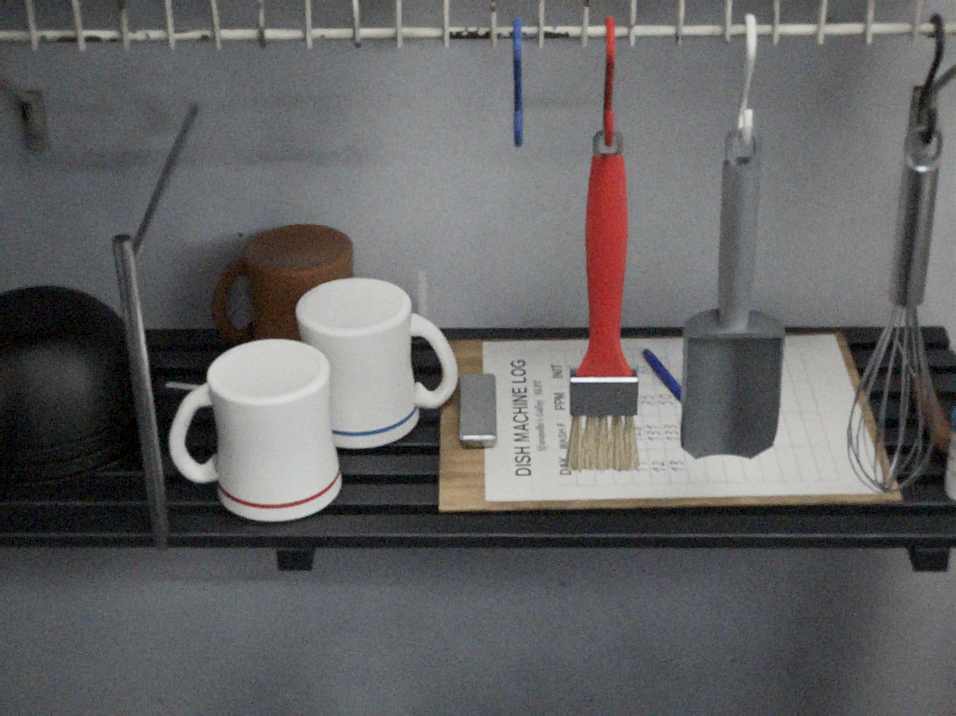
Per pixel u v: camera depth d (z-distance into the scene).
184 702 1.714
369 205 1.442
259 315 1.399
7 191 1.445
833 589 1.624
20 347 1.284
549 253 1.459
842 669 1.670
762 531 1.235
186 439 1.346
